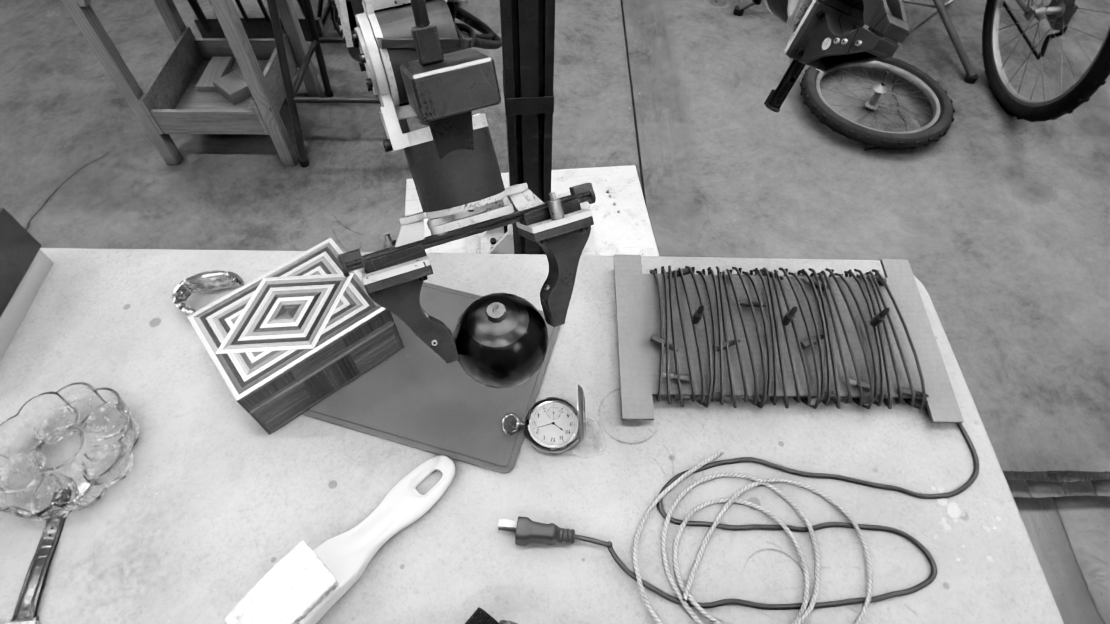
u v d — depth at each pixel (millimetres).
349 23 459
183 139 1915
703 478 547
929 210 1778
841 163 1888
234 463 553
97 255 691
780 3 489
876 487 545
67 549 507
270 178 1817
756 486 548
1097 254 1690
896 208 1780
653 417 567
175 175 1821
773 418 586
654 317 621
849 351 589
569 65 2162
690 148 1916
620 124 1979
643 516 527
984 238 1718
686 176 1843
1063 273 1648
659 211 1758
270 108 1672
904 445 571
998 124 2015
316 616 467
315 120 1973
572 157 1884
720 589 498
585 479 550
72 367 607
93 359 613
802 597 495
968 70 2129
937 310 1571
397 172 1837
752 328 616
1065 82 2164
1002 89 2059
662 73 2143
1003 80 2059
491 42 466
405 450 563
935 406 575
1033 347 1509
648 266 692
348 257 379
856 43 417
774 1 499
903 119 2018
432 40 296
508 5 656
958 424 580
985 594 496
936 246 1697
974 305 1581
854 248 1688
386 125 359
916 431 580
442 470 545
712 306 612
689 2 2422
